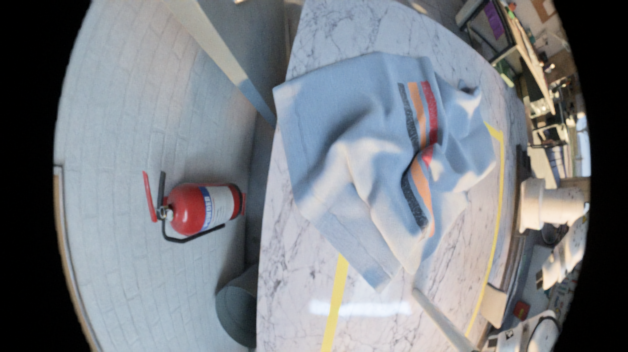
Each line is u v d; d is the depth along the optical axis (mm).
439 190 239
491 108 277
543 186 168
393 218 225
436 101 226
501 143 275
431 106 234
